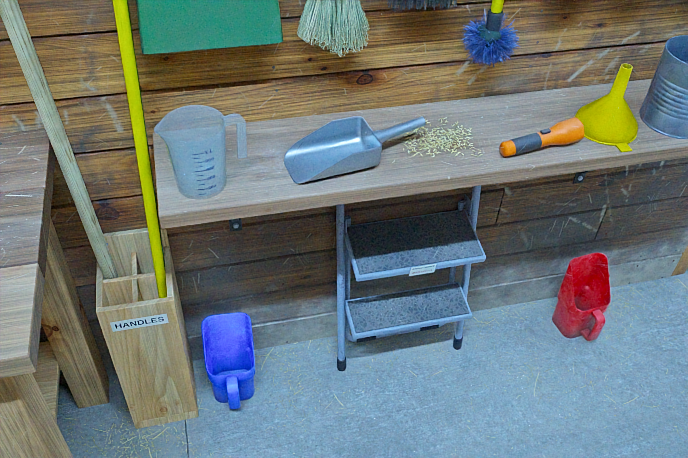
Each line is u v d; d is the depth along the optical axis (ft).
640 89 5.628
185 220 4.392
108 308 5.181
